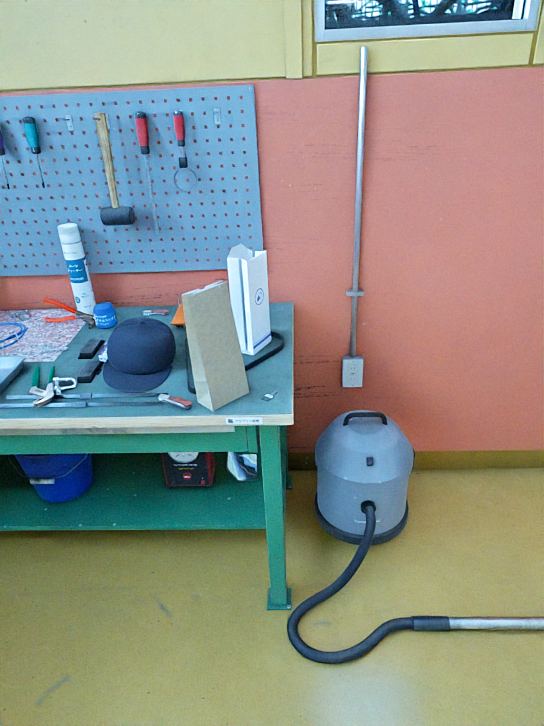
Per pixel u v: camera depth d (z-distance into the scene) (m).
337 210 1.705
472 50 1.473
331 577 1.782
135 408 1.301
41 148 1.626
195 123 1.576
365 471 1.693
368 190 1.670
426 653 1.538
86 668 1.543
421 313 1.877
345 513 1.796
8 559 1.910
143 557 1.891
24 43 1.500
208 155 1.620
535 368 1.974
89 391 1.382
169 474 1.888
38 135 1.608
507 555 1.830
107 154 1.570
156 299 1.884
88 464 1.901
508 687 1.445
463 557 1.831
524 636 1.570
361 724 1.379
